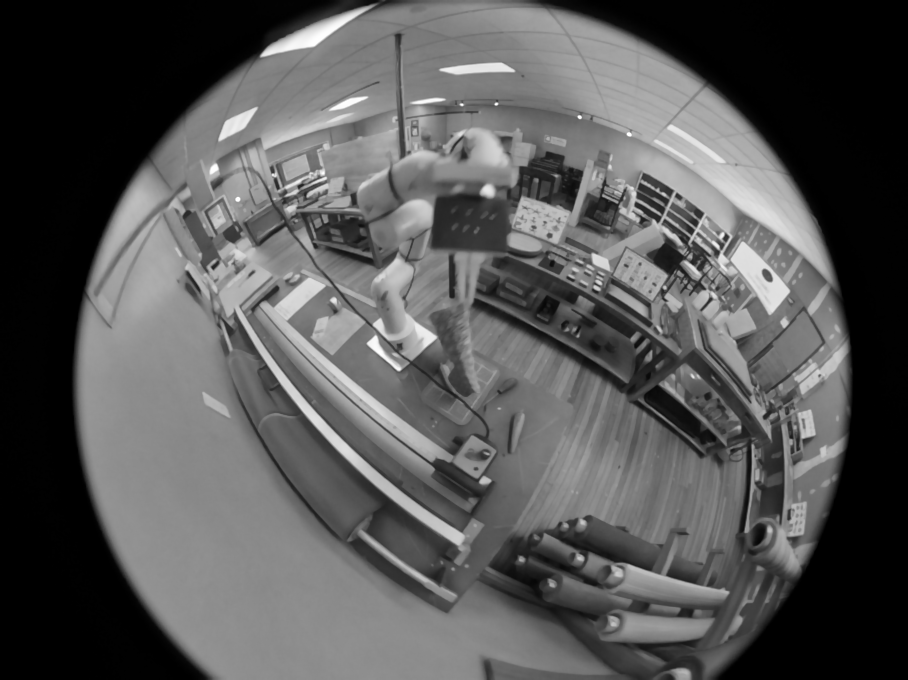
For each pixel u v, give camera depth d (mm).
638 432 1535
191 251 766
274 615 107
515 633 385
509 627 418
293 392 561
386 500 538
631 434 1528
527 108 3190
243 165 1624
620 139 2657
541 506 1299
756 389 769
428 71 1003
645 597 277
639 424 1569
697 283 2461
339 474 526
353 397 677
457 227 256
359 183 2044
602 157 1953
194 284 626
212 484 211
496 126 4275
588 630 401
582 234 3293
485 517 534
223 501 211
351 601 256
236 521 206
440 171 170
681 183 2468
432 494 561
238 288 1084
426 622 311
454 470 385
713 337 864
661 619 214
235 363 584
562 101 1820
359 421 642
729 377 790
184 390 276
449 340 364
